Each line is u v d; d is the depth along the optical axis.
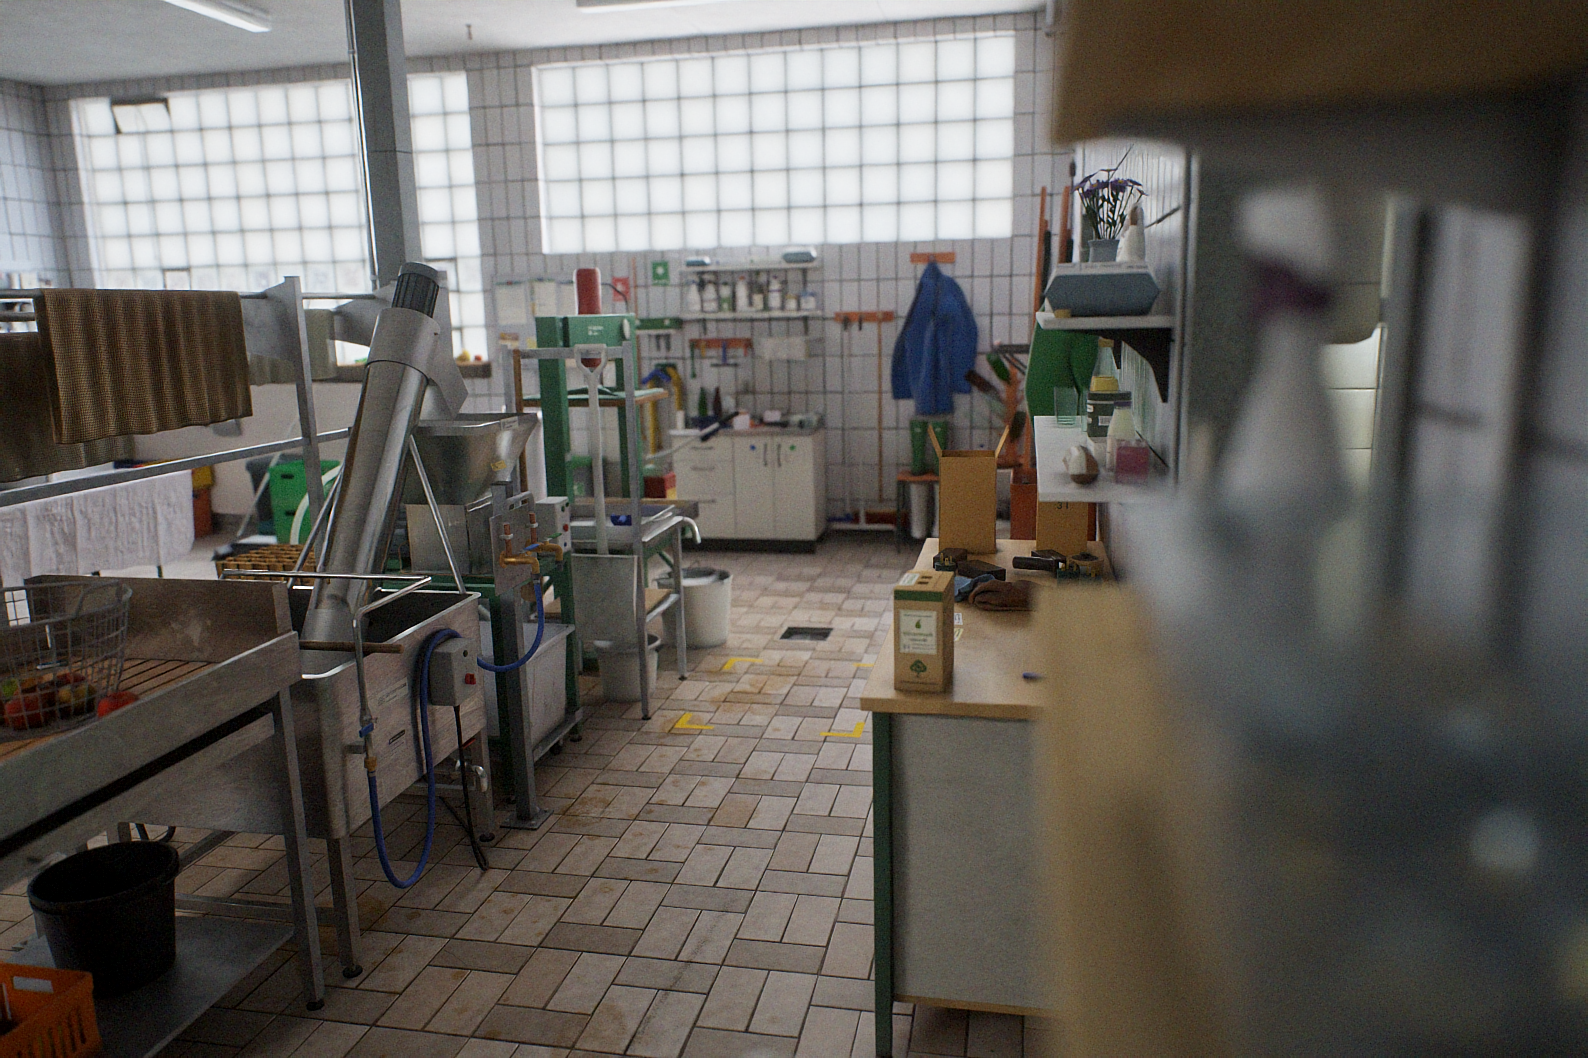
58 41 7.100
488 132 7.823
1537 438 0.631
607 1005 2.685
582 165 7.865
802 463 7.342
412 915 3.109
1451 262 0.757
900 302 7.480
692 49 7.428
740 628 5.817
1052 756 0.536
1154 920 0.392
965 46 7.203
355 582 3.261
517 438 3.964
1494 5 0.424
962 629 2.733
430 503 3.449
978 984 2.408
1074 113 0.647
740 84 7.536
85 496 5.825
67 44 7.182
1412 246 0.801
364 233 8.301
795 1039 2.543
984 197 7.361
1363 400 2.833
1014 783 2.302
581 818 3.679
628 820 3.657
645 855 3.419
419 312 3.569
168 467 3.383
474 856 3.439
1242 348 1.842
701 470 7.493
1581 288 0.579
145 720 2.115
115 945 2.375
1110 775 0.513
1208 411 1.873
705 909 3.105
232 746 2.401
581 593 4.440
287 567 4.414
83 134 8.568
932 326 7.311
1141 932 0.385
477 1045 2.549
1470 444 0.720
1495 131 0.616
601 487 4.314
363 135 4.656
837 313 7.562
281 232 8.435
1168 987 0.354
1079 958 0.371
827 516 7.878
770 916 3.060
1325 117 0.631
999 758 2.289
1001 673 2.405
